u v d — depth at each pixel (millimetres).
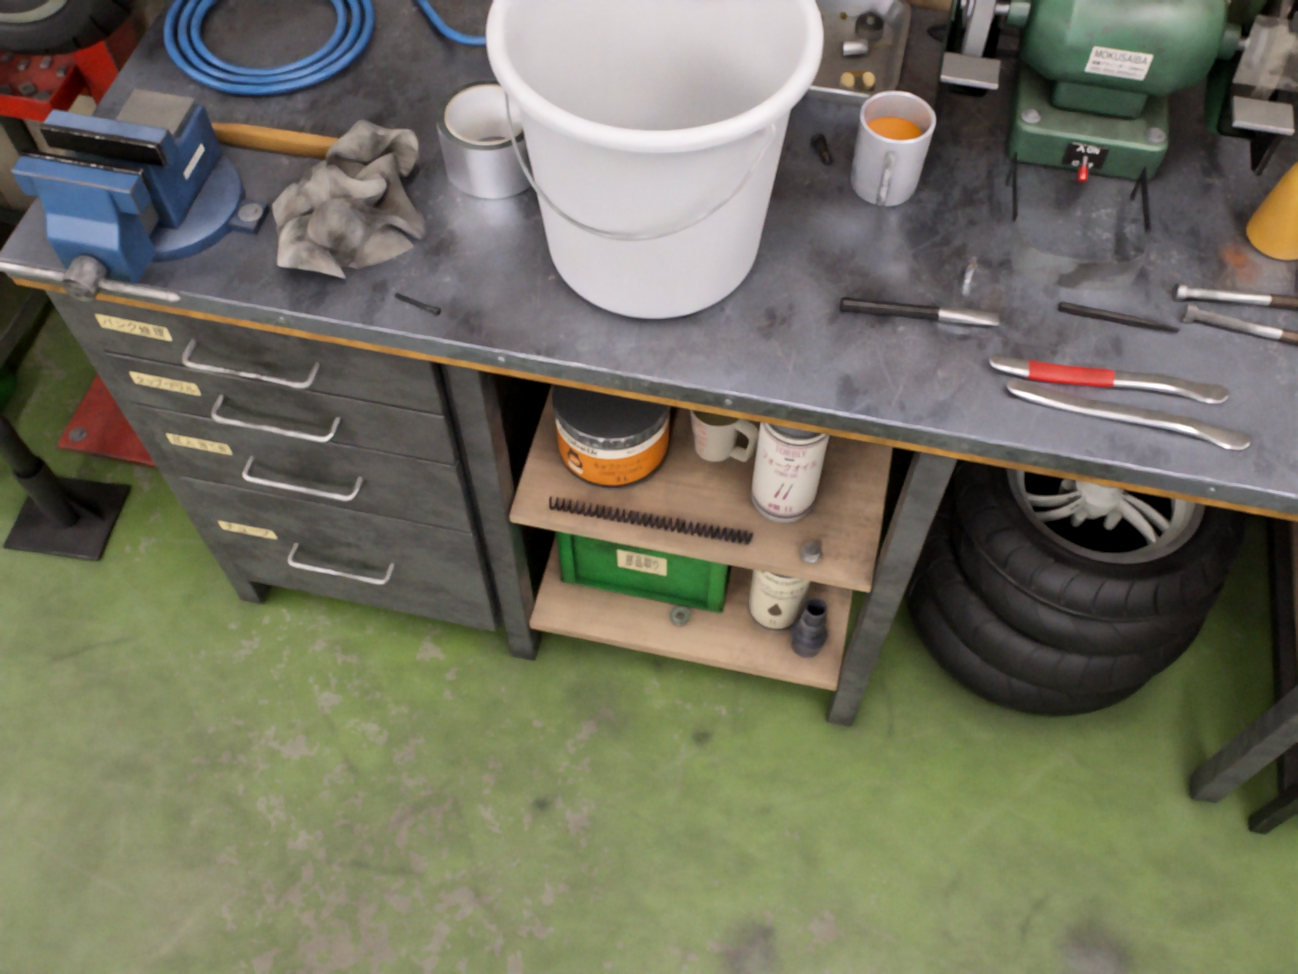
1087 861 1828
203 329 1337
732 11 1178
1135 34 1240
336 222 1282
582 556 1843
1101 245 1316
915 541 1421
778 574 1709
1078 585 1625
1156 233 1326
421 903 1786
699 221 1072
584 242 1166
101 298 1315
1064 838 1846
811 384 1216
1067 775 1896
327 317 1253
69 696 1945
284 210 1274
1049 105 1355
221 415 1490
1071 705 1874
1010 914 1787
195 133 1274
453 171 1328
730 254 1193
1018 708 1902
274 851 1822
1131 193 1356
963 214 1337
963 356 1236
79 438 2181
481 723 1929
